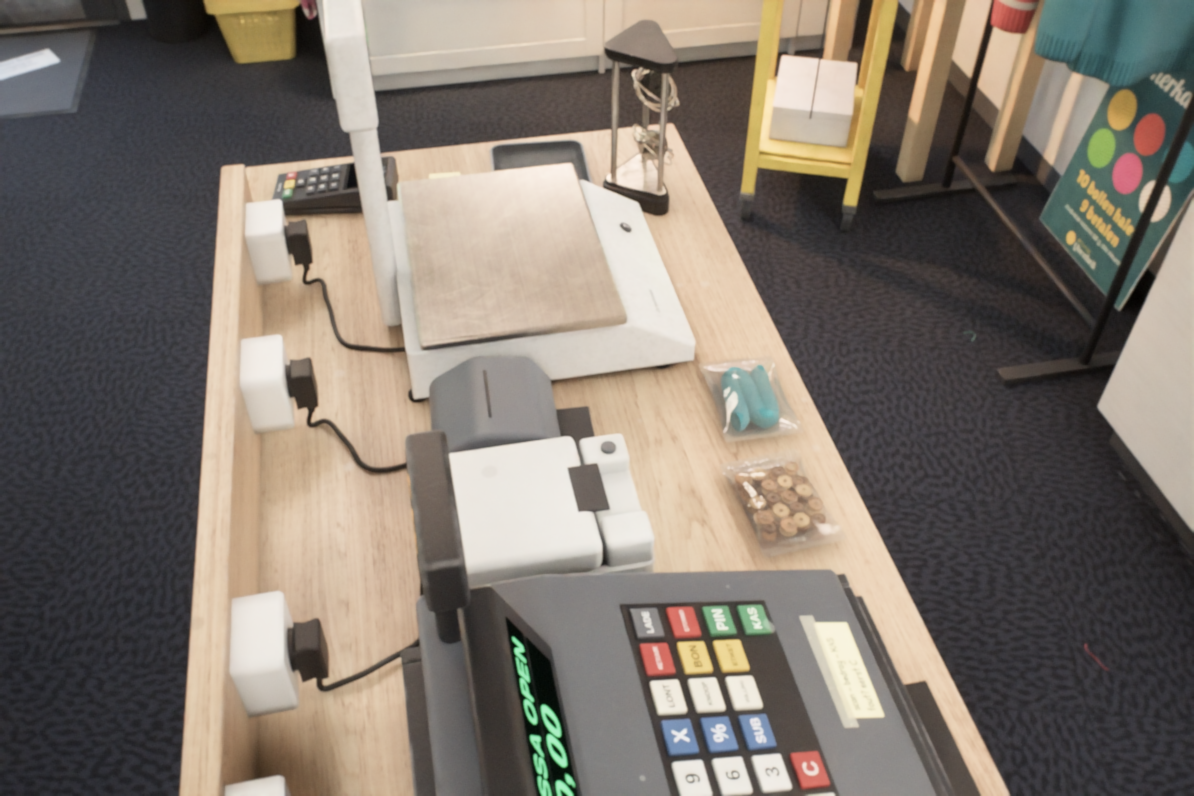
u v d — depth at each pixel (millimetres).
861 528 1122
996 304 2838
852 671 845
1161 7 2076
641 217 1443
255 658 882
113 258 2947
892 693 867
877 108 3559
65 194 3164
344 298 1383
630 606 840
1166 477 2227
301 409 1240
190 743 810
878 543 1108
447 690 771
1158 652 2087
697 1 3594
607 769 733
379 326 1345
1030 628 2123
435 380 1145
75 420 2507
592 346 1233
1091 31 2132
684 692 793
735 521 1127
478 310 1205
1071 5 2059
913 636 1029
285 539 1106
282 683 899
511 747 647
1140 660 2074
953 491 2375
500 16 3488
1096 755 1933
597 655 800
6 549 2240
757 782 752
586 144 1652
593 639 809
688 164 1615
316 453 1191
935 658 1012
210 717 825
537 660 751
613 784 726
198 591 908
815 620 876
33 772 1894
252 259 1317
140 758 1914
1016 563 2236
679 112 3530
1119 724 1977
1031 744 1947
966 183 3210
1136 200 2757
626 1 3542
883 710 825
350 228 1492
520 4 3475
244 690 895
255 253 1312
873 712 821
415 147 3364
